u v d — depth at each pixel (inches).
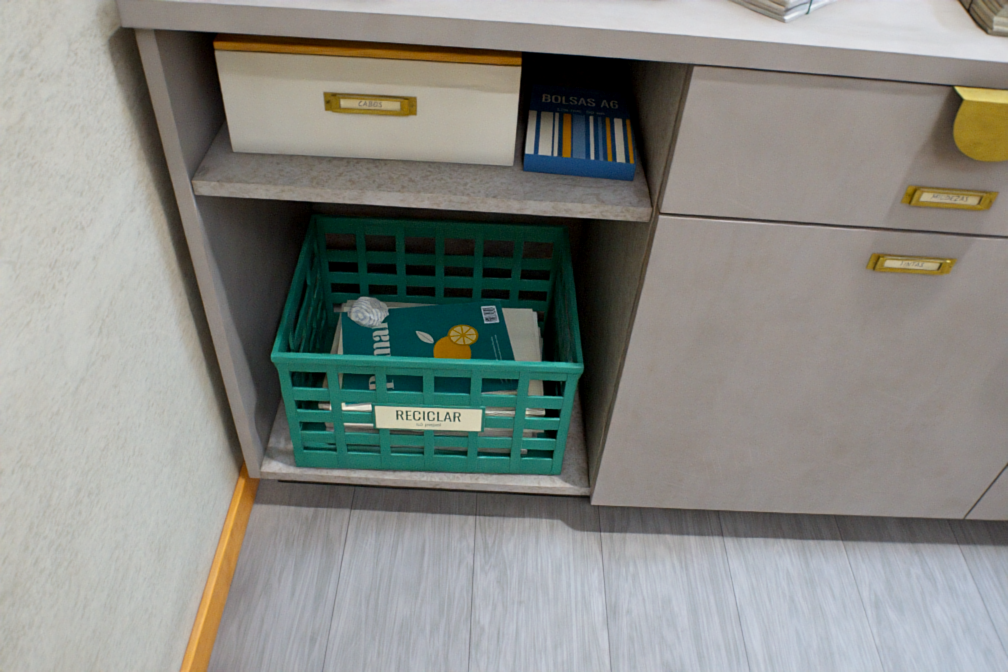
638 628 43.13
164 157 32.41
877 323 35.23
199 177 31.68
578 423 48.53
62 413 25.37
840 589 45.62
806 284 33.73
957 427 40.12
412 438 42.97
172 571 35.72
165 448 34.26
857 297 34.20
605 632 42.84
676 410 39.35
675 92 29.35
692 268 33.20
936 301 34.31
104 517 28.70
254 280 41.36
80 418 26.58
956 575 46.73
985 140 27.77
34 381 23.62
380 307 47.48
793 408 39.19
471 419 41.84
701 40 26.43
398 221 46.97
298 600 42.96
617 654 41.98
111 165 27.80
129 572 31.07
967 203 30.75
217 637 41.10
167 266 33.43
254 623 41.81
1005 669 42.57
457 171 33.21
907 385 37.99
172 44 28.82
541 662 41.39
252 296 41.16
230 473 43.83
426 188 32.15
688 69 27.87
